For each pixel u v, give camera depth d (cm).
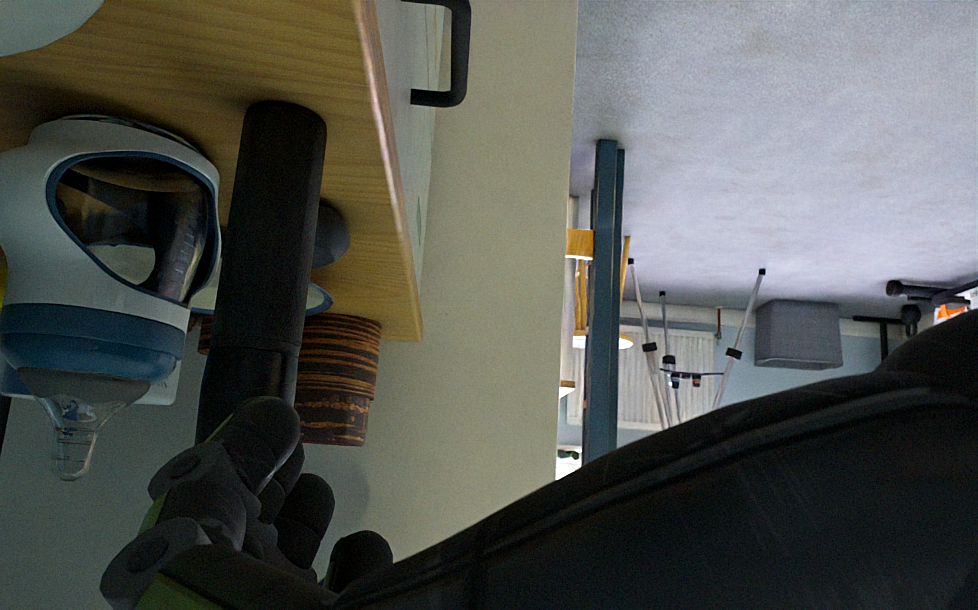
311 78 26.4
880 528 5.5
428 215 88.7
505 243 88.5
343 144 31.6
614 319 222.2
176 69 26.5
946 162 228.4
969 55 173.0
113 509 79.1
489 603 6.1
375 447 82.2
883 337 425.4
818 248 317.0
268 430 12.1
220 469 11.1
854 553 5.5
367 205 38.8
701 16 166.9
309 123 28.6
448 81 92.8
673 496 6.0
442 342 85.3
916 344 6.7
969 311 6.9
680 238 316.0
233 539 10.3
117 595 8.8
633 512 6.1
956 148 218.9
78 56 26.0
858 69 182.7
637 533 5.9
